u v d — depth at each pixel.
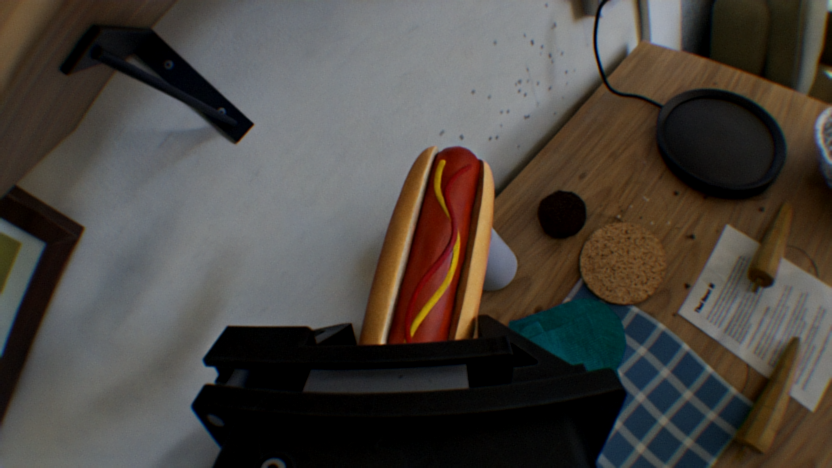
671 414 0.237
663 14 0.468
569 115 0.497
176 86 0.205
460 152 0.158
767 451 0.171
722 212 0.293
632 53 0.466
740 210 0.281
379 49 0.286
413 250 0.148
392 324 0.139
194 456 0.436
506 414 0.063
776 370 0.189
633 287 0.311
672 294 0.291
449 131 0.385
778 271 0.218
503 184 0.493
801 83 0.473
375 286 0.137
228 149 0.260
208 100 0.226
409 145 0.366
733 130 0.306
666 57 0.426
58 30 0.053
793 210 0.242
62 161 0.174
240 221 0.302
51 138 0.118
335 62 0.272
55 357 0.230
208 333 0.342
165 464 0.406
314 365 0.081
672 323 0.278
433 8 0.288
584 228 0.379
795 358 0.180
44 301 0.192
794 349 0.185
